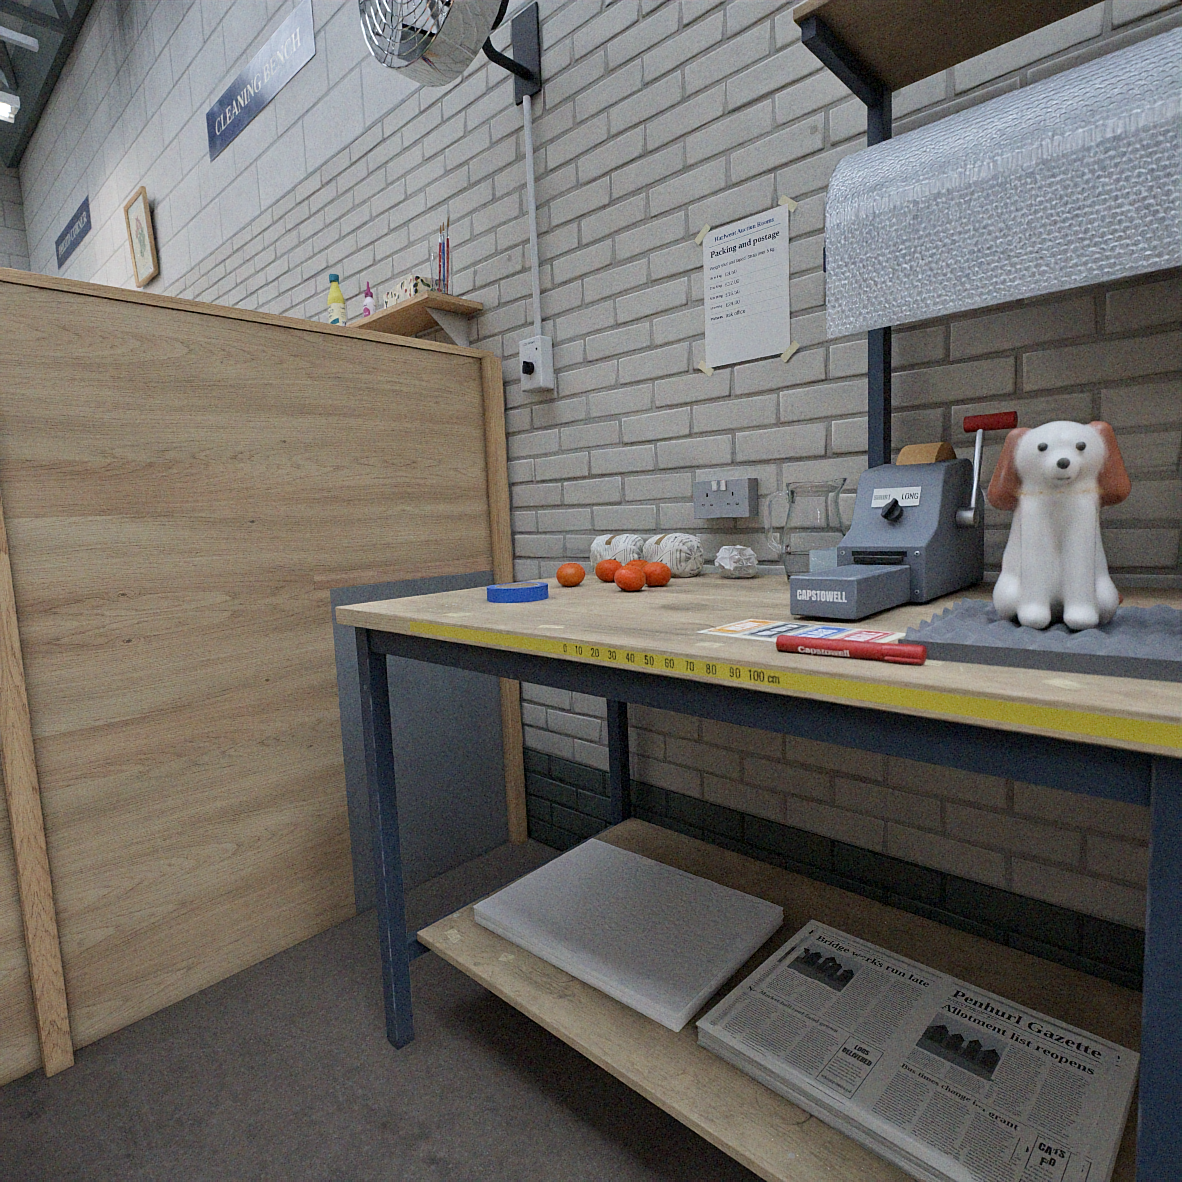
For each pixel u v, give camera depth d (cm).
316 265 279.9
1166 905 51.6
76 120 484.9
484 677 213.3
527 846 219.7
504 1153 114.3
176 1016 149.9
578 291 186.6
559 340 193.5
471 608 118.6
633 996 115.2
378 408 184.1
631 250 173.4
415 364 191.7
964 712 56.9
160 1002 152.0
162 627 149.4
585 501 192.8
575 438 193.1
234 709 160.8
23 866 130.3
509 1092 126.3
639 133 168.0
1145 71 77.6
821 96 138.0
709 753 173.2
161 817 150.7
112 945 145.0
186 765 153.9
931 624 74.5
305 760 173.5
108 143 442.5
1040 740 56.8
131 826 146.7
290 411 167.4
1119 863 117.6
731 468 160.6
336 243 268.4
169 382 148.6
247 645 162.3
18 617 131.8
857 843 149.2
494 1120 120.6
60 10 425.0
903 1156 85.3
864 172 99.0
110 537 142.0
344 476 178.0
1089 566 66.7
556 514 201.4
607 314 180.9
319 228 275.6
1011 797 128.1
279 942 170.5
